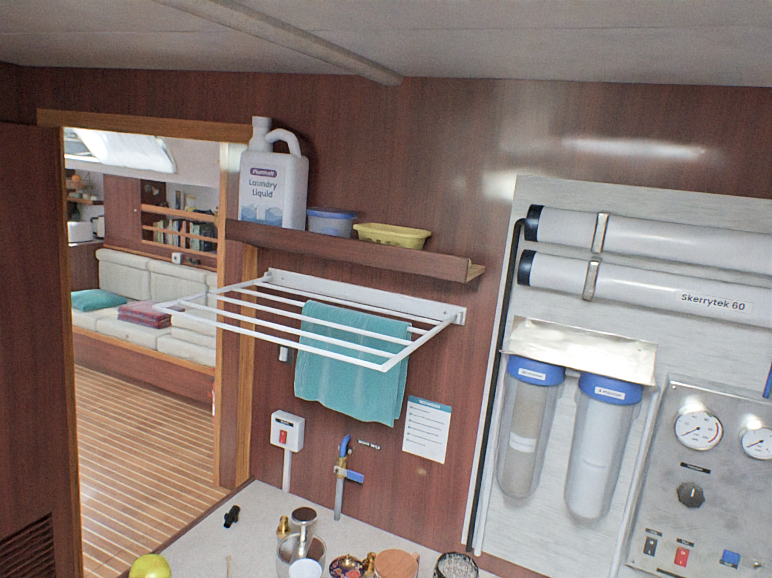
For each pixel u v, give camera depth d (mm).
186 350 3753
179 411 3730
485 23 668
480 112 1103
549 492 1167
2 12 869
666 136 971
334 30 788
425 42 812
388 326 1065
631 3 536
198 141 3815
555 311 1094
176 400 3884
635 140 993
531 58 856
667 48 709
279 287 1271
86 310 4226
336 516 1403
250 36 889
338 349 1118
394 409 1095
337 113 1241
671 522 1013
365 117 1213
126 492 2822
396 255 1074
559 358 1019
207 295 1157
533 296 1108
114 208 4659
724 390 948
